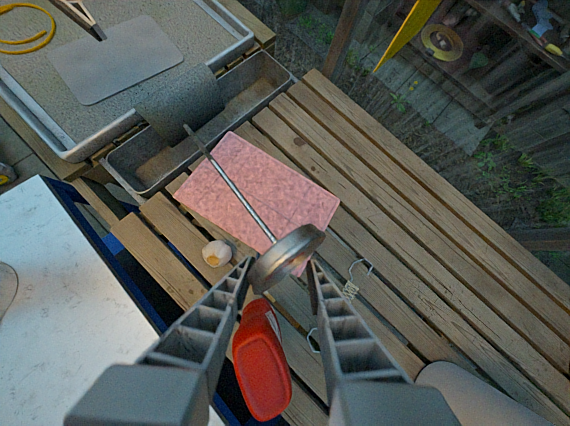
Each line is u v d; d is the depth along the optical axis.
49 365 0.399
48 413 0.382
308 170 0.419
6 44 0.396
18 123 0.369
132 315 0.437
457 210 0.439
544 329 0.396
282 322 0.341
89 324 0.423
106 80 0.399
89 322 0.424
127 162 0.418
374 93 1.522
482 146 1.528
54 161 0.360
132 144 0.396
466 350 0.368
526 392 0.363
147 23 0.445
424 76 1.631
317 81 0.479
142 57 0.422
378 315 0.801
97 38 0.099
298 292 0.357
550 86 1.161
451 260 0.408
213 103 0.465
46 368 0.398
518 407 0.251
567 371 0.381
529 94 1.242
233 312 0.074
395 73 1.599
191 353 0.062
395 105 1.520
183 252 0.349
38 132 0.340
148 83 0.413
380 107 1.498
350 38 0.413
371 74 1.566
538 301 0.409
